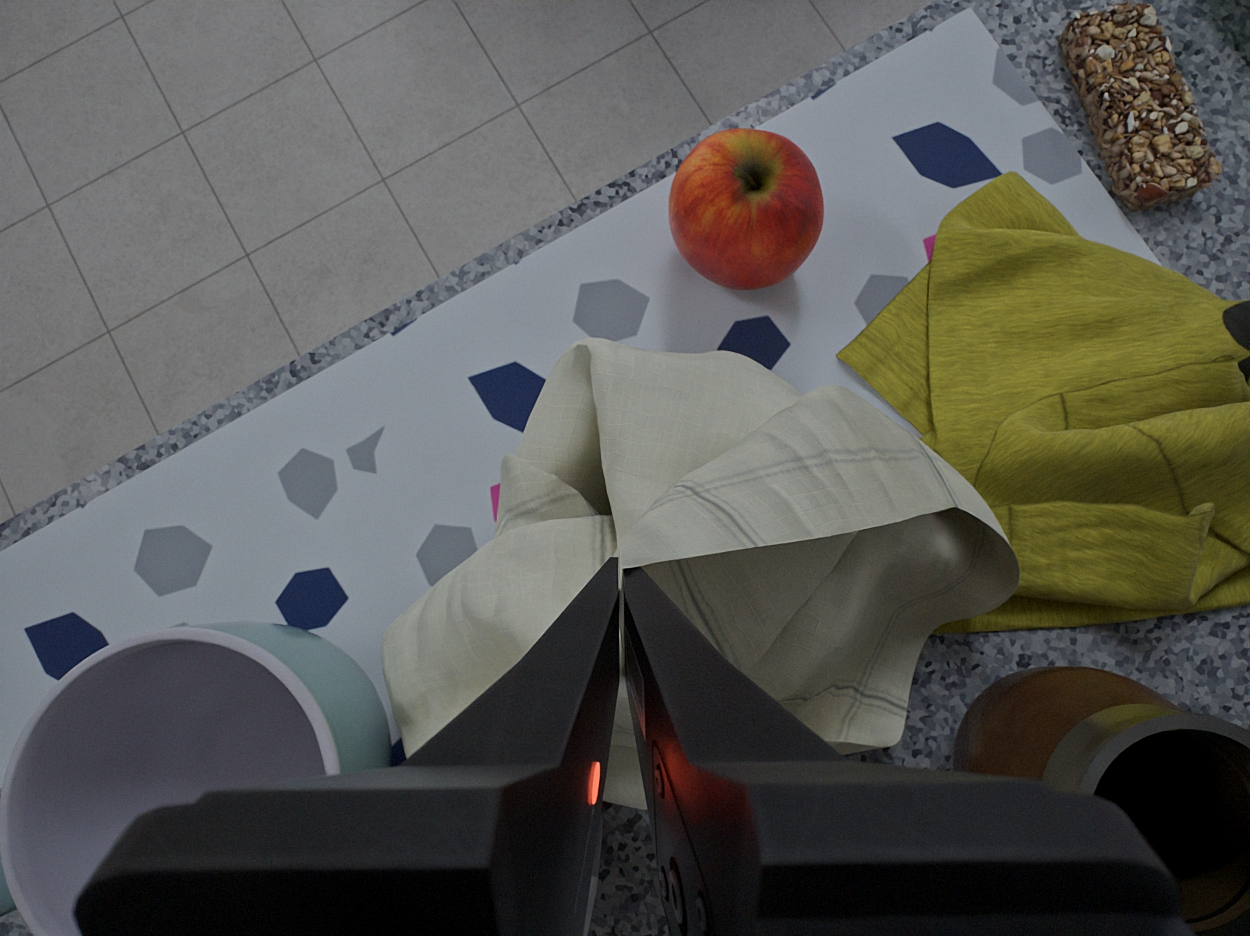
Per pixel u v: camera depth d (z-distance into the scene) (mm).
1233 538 296
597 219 341
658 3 1356
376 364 336
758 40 1337
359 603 320
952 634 310
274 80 1366
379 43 1368
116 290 1319
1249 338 288
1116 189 332
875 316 329
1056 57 345
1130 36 329
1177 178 318
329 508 327
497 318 336
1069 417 301
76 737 250
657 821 93
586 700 84
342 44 1371
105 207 1343
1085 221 331
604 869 302
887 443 244
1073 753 224
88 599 326
